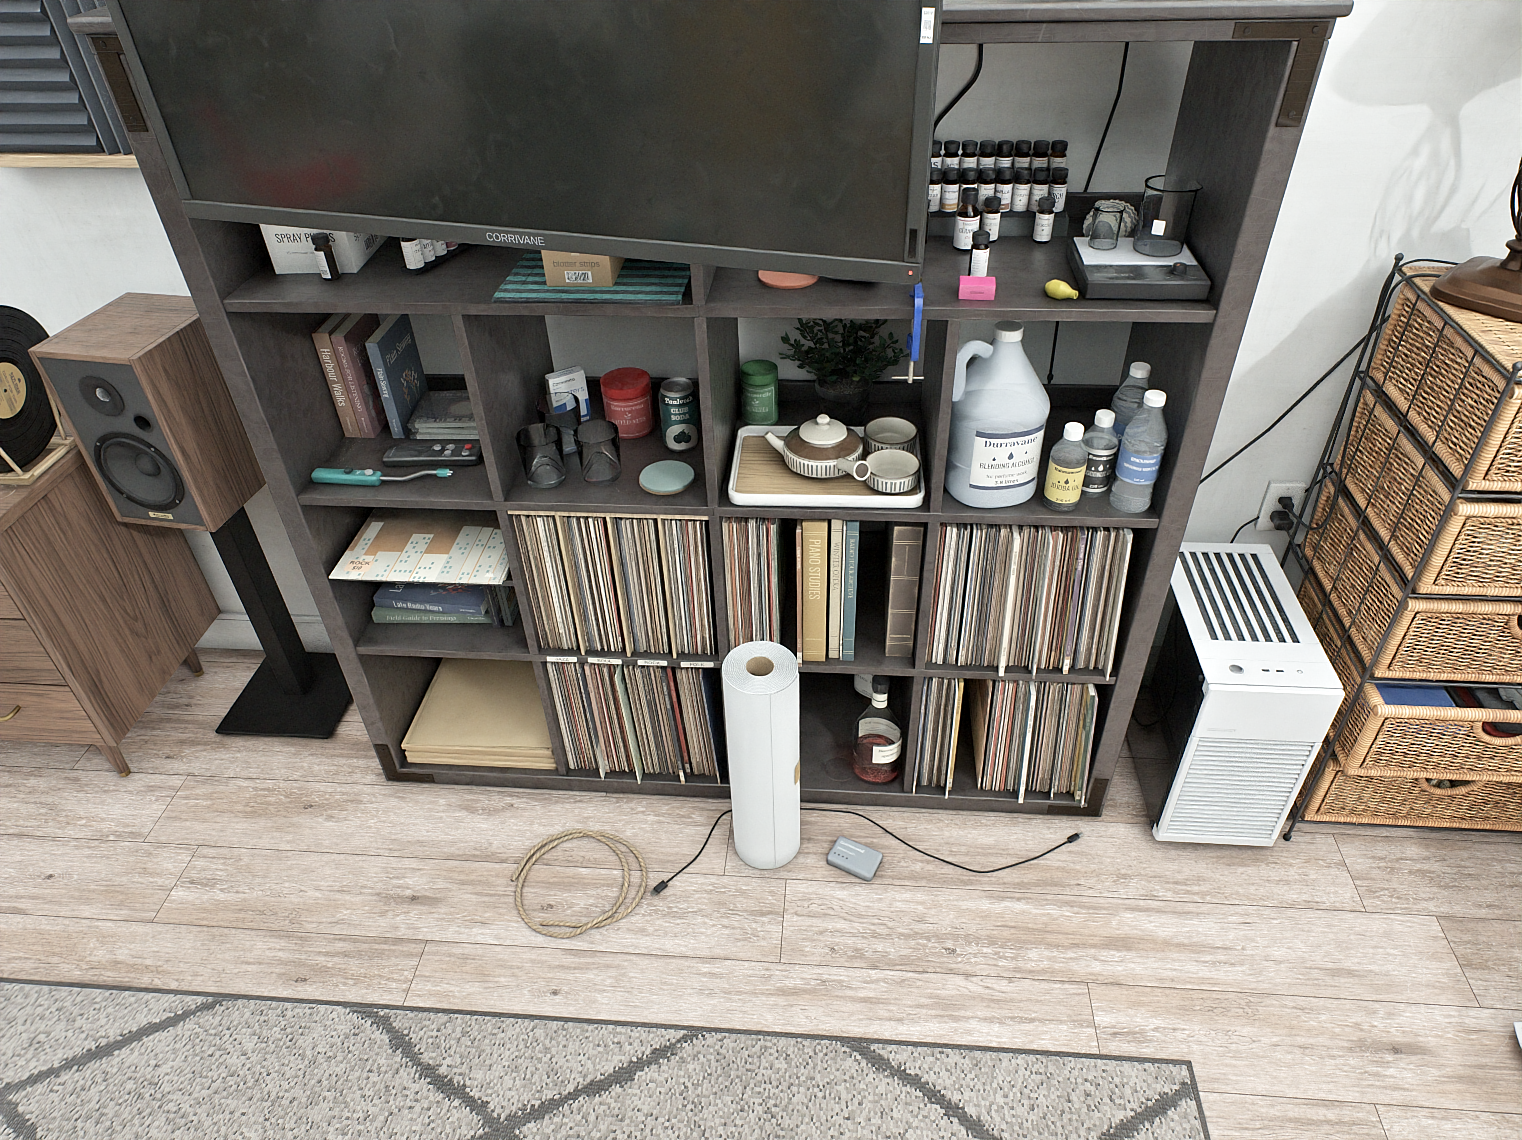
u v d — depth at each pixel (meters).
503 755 2.138
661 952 1.852
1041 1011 1.745
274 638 2.254
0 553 1.765
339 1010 1.774
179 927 1.919
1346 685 1.824
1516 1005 1.732
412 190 1.195
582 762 2.128
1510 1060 1.659
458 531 1.897
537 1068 1.685
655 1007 1.770
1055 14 1.155
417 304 1.470
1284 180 1.257
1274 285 1.752
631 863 2.006
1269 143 1.232
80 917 1.942
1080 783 1.998
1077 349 1.857
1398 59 1.521
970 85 1.585
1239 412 1.910
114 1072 1.699
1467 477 1.476
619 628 1.872
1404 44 1.508
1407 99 1.554
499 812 2.114
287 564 2.360
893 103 0.979
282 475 1.681
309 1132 1.615
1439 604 1.618
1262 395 1.884
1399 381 1.680
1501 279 1.512
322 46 1.117
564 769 2.114
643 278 1.507
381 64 1.109
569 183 1.130
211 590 2.435
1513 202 1.482
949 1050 1.692
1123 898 1.915
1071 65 1.563
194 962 1.861
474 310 1.468
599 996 1.788
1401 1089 1.628
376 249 1.636
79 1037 1.748
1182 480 1.541
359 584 1.944
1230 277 1.339
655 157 1.082
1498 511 1.491
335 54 1.118
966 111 1.618
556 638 1.905
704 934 1.879
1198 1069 1.661
